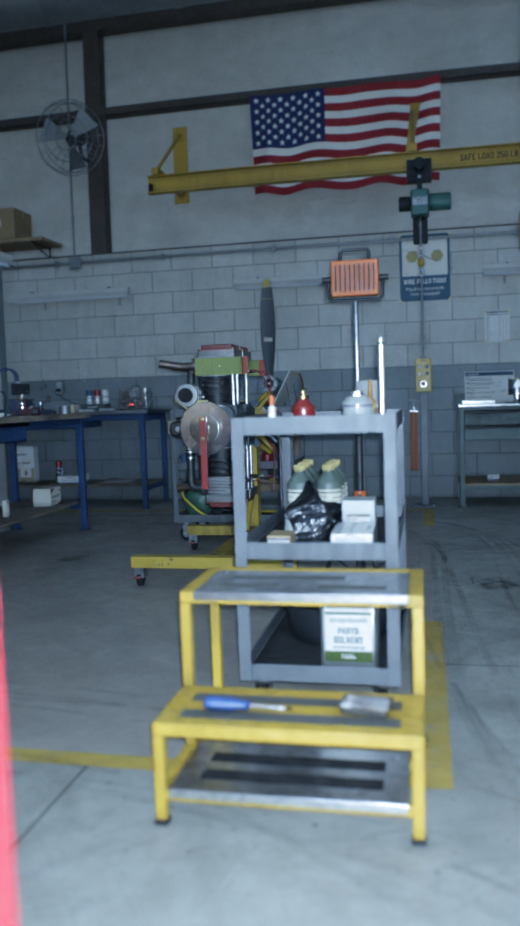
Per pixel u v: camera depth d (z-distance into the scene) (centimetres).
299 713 179.5
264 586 201.1
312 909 146.6
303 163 659.4
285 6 727.1
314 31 734.4
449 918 142.6
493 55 704.9
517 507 652.5
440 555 468.5
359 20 725.6
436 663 280.2
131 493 791.5
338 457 747.1
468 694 250.2
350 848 166.4
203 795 175.1
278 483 700.1
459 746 213.3
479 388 705.2
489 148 629.1
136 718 239.8
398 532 221.4
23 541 564.2
